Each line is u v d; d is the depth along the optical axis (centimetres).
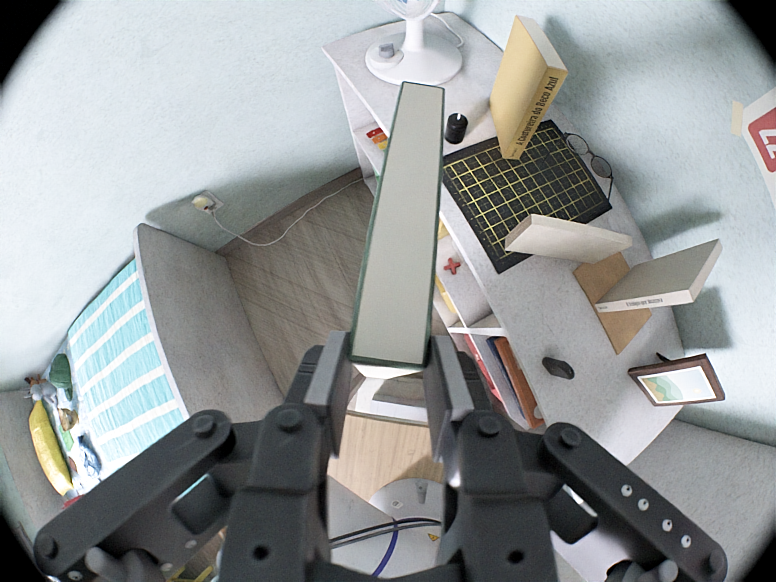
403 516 40.0
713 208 23.8
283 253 124.1
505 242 42.2
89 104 26.0
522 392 65.9
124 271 73.0
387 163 11.0
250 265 124.1
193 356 72.9
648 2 12.4
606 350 40.5
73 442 66.8
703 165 22.3
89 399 68.7
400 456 51.0
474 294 78.6
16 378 56.3
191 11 25.4
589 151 41.4
